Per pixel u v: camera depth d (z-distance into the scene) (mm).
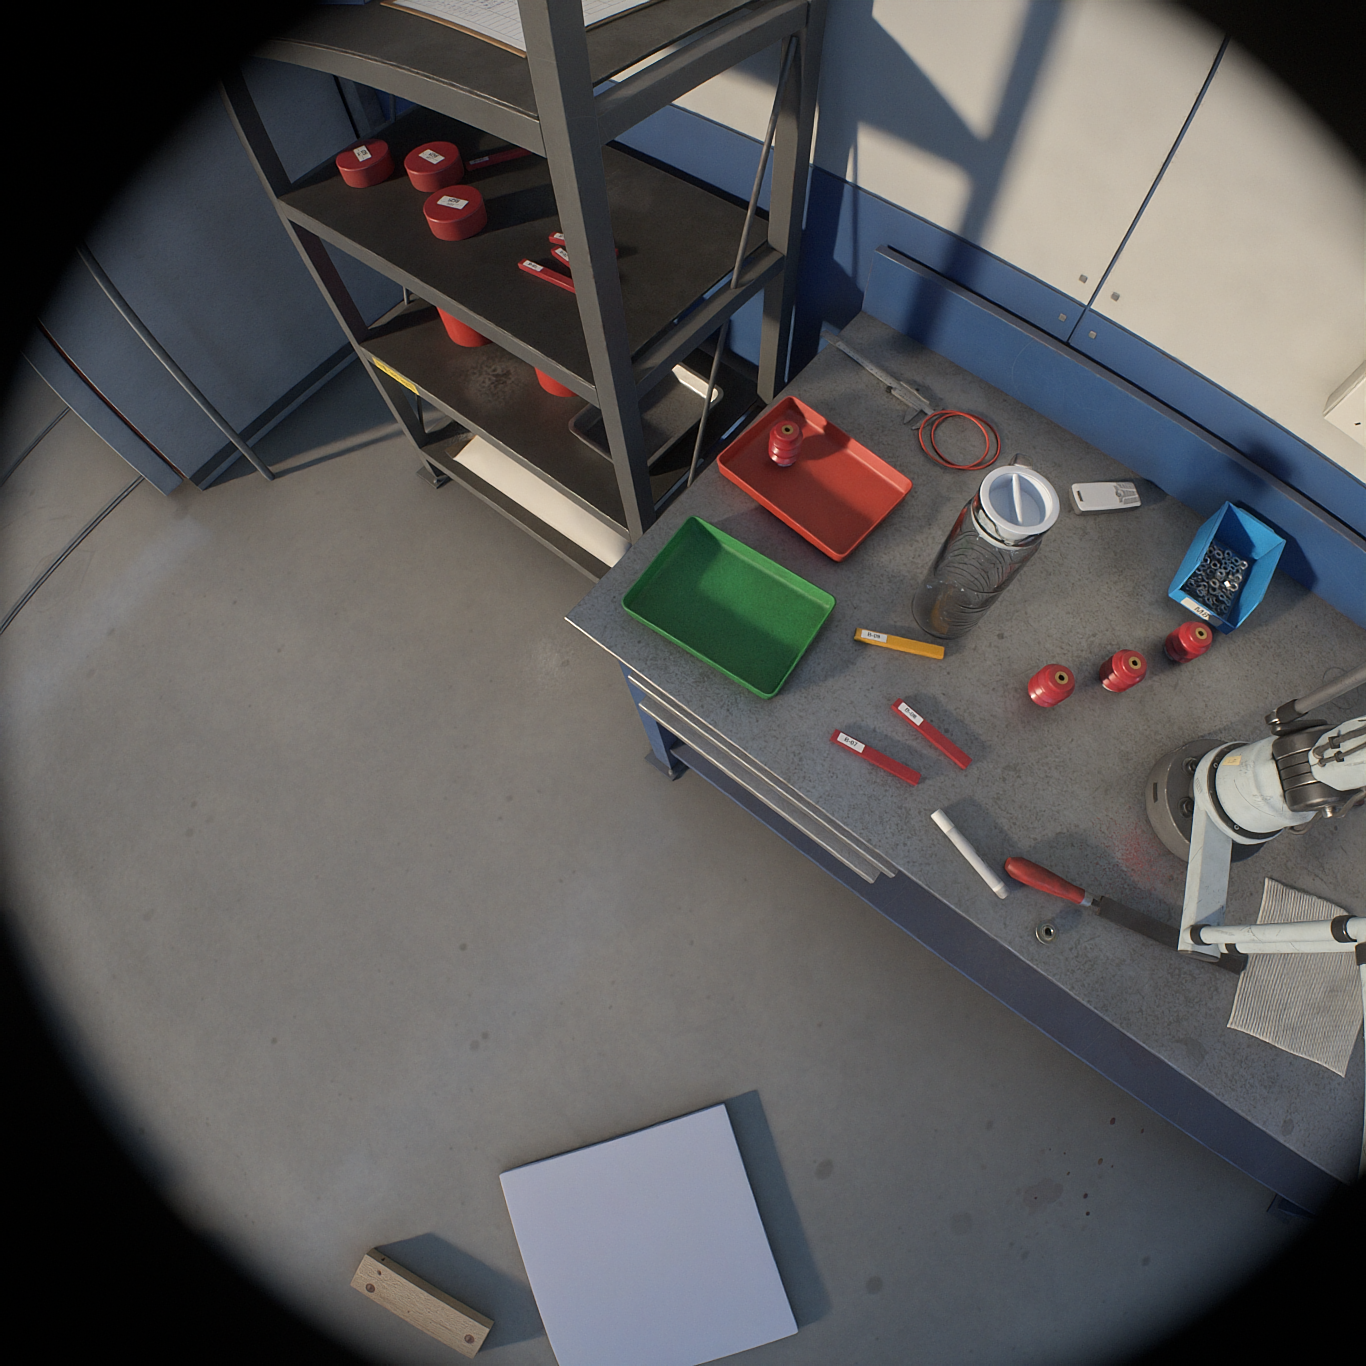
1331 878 825
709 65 683
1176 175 708
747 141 1033
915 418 1058
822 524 979
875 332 1120
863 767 859
